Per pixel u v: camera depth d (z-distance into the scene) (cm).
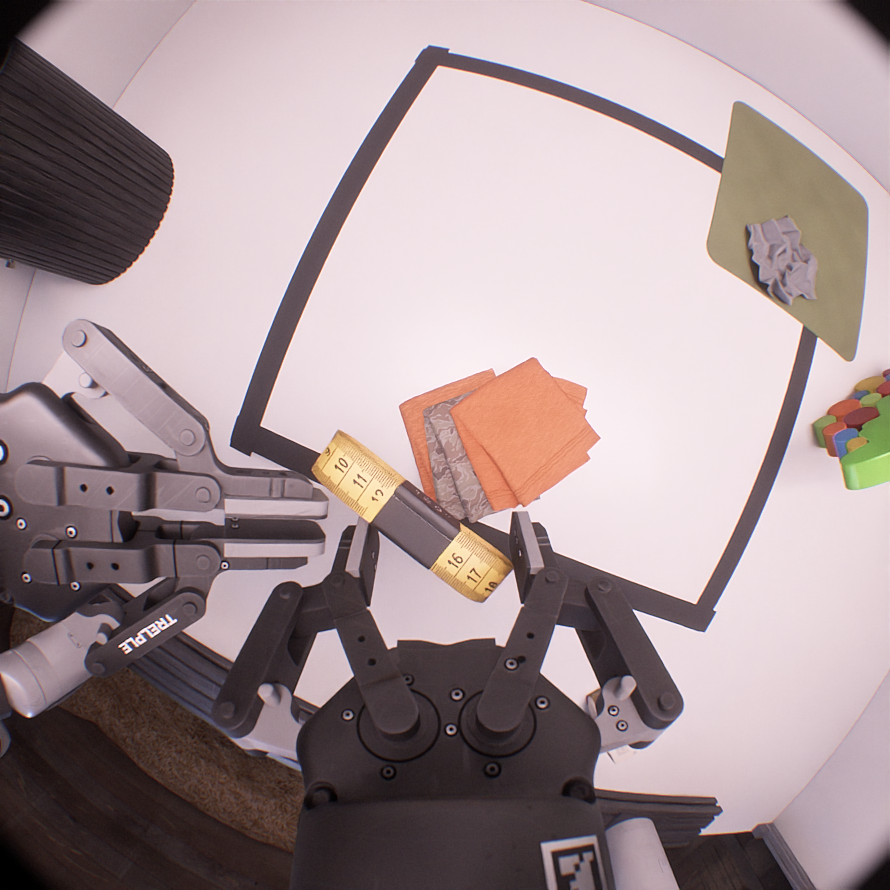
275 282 42.2
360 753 8.1
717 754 44.5
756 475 40.7
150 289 43.3
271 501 12.4
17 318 44.6
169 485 10.5
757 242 37.2
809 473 40.0
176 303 43.2
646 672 9.8
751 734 43.9
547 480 40.9
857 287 36.6
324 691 46.7
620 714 9.3
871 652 41.3
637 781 45.6
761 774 44.6
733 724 43.9
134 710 154.9
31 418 7.8
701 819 41.8
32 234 25.6
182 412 10.4
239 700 8.9
